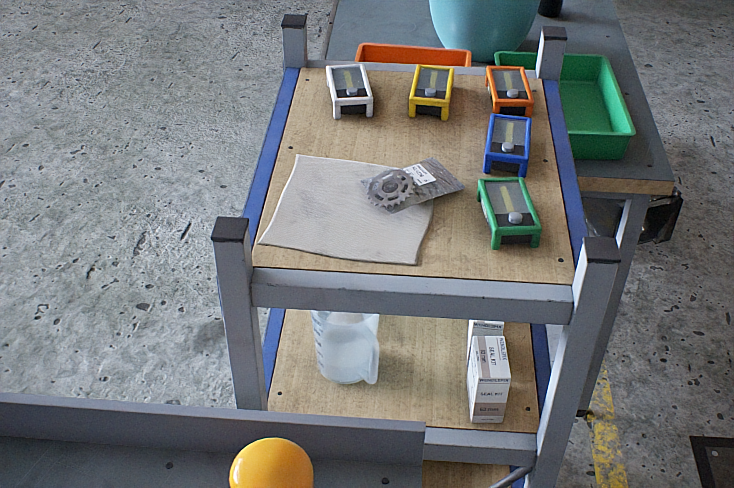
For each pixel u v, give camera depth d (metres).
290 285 1.085
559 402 1.187
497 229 1.116
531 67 2.017
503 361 1.267
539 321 1.095
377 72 1.506
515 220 1.122
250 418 1.119
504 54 2.000
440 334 1.458
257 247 1.139
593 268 1.018
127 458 1.161
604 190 1.772
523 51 2.163
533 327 1.474
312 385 1.368
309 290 1.087
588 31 2.256
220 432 1.140
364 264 1.116
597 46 2.191
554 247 1.147
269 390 1.362
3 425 1.168
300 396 1.350
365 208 1.205
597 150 1.774
